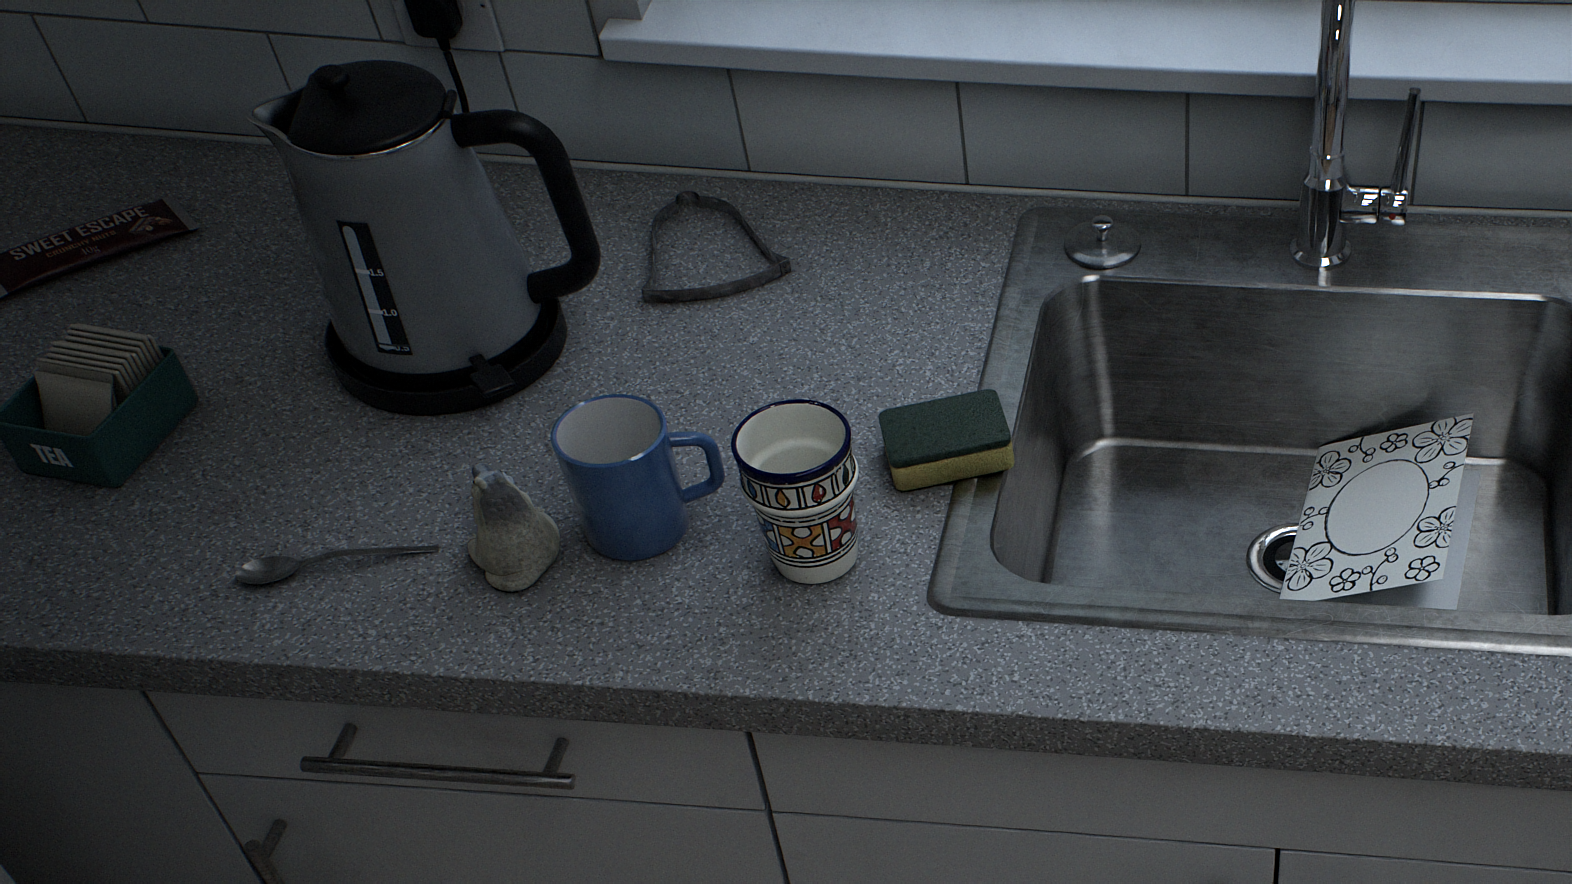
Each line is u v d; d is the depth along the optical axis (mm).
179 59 1730
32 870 1654
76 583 1404
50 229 1690
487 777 1420
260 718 1464
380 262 1442
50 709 1482
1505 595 1611
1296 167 1676
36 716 1490
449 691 1352
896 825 1484
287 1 1673
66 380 1463
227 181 1739
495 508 1370
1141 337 1672
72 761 1530
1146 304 1648
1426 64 1586
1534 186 1666
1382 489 1646
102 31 1719
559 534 1423
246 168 1752
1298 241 1635
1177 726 1297
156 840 1602
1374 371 1671
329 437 1509
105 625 1376
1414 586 1614
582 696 1341
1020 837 1479
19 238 1682
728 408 1528
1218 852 1466
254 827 1575
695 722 1349
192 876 1638
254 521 1446
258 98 1749
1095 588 1383
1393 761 1300
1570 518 1579
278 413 1528
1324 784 1390
